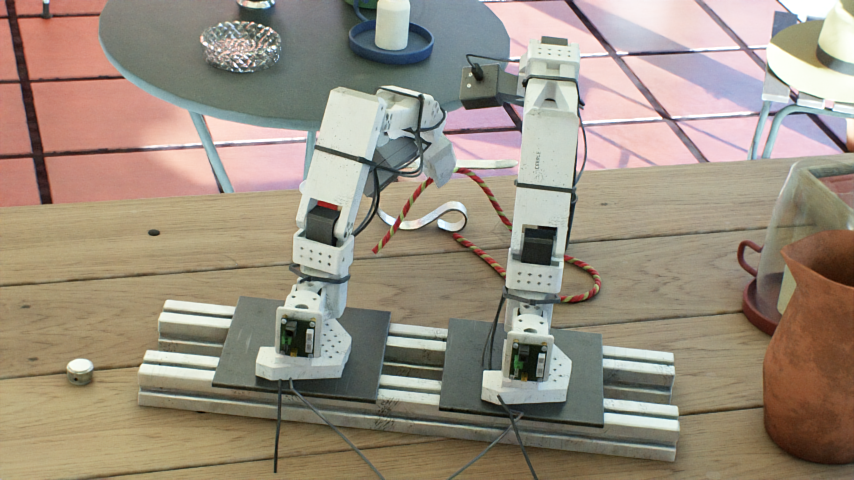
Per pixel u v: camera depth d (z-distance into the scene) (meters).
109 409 1.719
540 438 1.712
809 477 1.714
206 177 3.701
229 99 2.431
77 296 1.888
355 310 1.821
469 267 2.003
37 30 4.263
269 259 1.983
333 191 1.707
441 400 1.695
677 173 2.242
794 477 1.712
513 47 4.404
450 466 1.683
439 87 2.517
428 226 2.075
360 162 1.697
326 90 2.480
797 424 1.711
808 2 4.812
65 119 3.876
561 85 1.767
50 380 1.753
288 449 1.686
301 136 3.897
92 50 4.192
